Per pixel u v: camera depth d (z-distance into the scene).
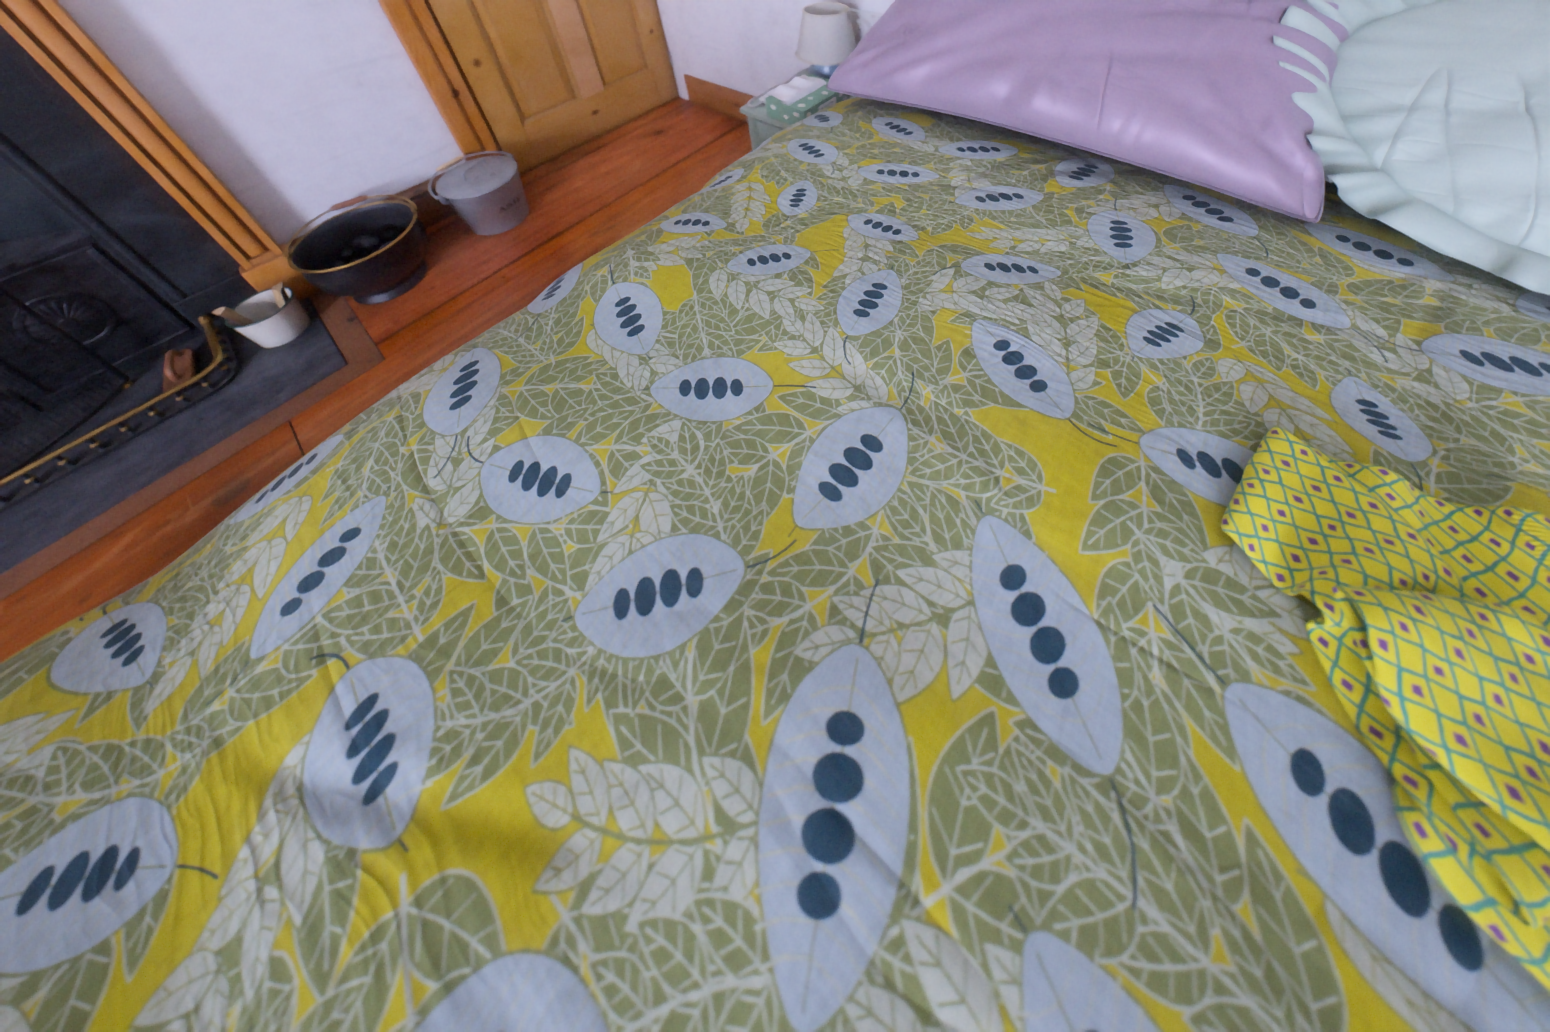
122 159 0.994
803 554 0.286
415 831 0.216
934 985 0.176
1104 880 0.193
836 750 0.220
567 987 0.183
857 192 0.587
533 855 0.208
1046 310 0.411
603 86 1.812
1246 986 0.174
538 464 0.346
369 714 0.249
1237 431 0.324
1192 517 0.286
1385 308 0.402
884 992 0.175
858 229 0.528
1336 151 0.492
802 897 0.191
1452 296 0.410
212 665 0.280
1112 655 0.244
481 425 0.377
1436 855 0.188
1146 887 0.191
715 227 0.556
